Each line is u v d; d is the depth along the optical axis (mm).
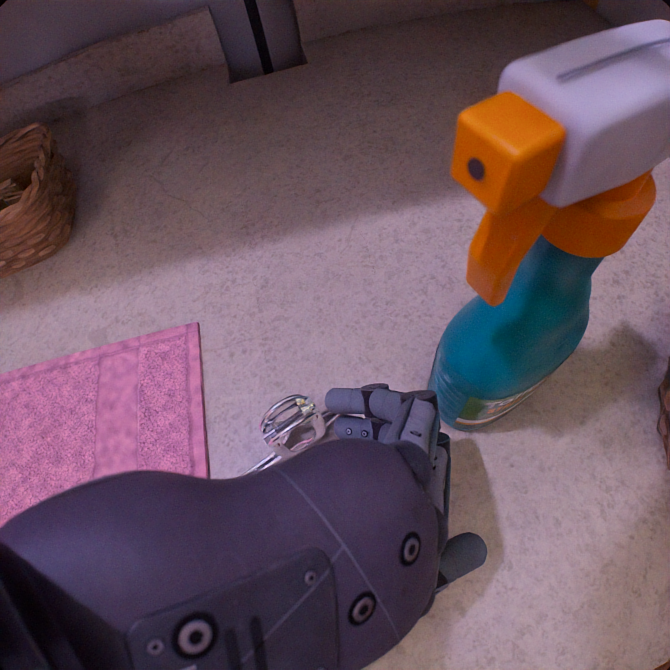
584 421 252
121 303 342
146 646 59
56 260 378
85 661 55
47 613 51
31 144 386
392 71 439
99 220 393
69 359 319
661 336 268
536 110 67
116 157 436
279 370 295
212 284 338
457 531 234
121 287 350
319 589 78
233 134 423
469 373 185
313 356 297
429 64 438
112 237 379
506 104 69
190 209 381
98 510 67
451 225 333
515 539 228
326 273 328
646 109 66
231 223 365
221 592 67
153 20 465
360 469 94
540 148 64
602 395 257
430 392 165
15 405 307
